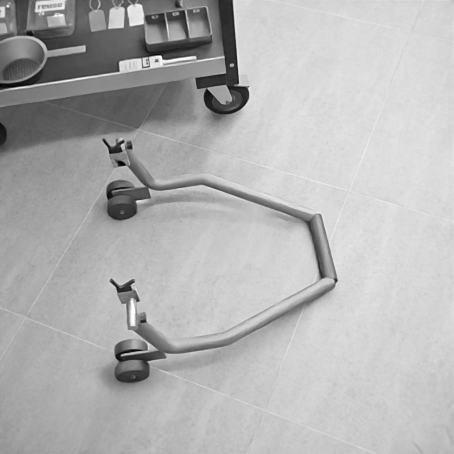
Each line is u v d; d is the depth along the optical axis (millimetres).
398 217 1711
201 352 1560
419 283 1613
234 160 1836
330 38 2048
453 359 1513
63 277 1685
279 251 1683
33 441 1480
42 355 1582
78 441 1473
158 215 1761
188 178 1705
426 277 1620
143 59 1740
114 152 1513
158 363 1553
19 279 1690
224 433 1462
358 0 2125
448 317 1565
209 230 1727
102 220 1764
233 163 1831
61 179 1841
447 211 1710
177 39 1761
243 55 2035
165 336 1586
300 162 1818
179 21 1833
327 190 1767
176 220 1749
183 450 1449
